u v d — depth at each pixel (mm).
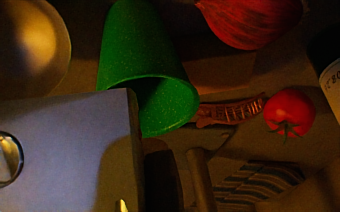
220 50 364
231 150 616
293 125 460
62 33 309
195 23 367
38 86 322
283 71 458
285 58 437
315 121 580
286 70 457
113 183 122
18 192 123
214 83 394
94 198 122
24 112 125
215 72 379
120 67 267
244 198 804
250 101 486
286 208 859
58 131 124
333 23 401
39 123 125
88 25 347
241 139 589
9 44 331
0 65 328
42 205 122
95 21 344
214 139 549
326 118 578
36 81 328
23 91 320
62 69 312
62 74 308
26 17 323
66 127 124
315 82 490
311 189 787
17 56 335
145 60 268
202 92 404
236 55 363
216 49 365
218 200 799
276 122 466
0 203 123
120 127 124
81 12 333
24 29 329
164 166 145
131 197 122
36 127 125
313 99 525
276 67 449
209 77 384
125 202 122
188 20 362
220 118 476
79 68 392
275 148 638
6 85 323
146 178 143
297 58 441
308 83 489
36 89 319
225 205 822
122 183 122
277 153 656
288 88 480
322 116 571
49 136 124
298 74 468
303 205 807
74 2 323
